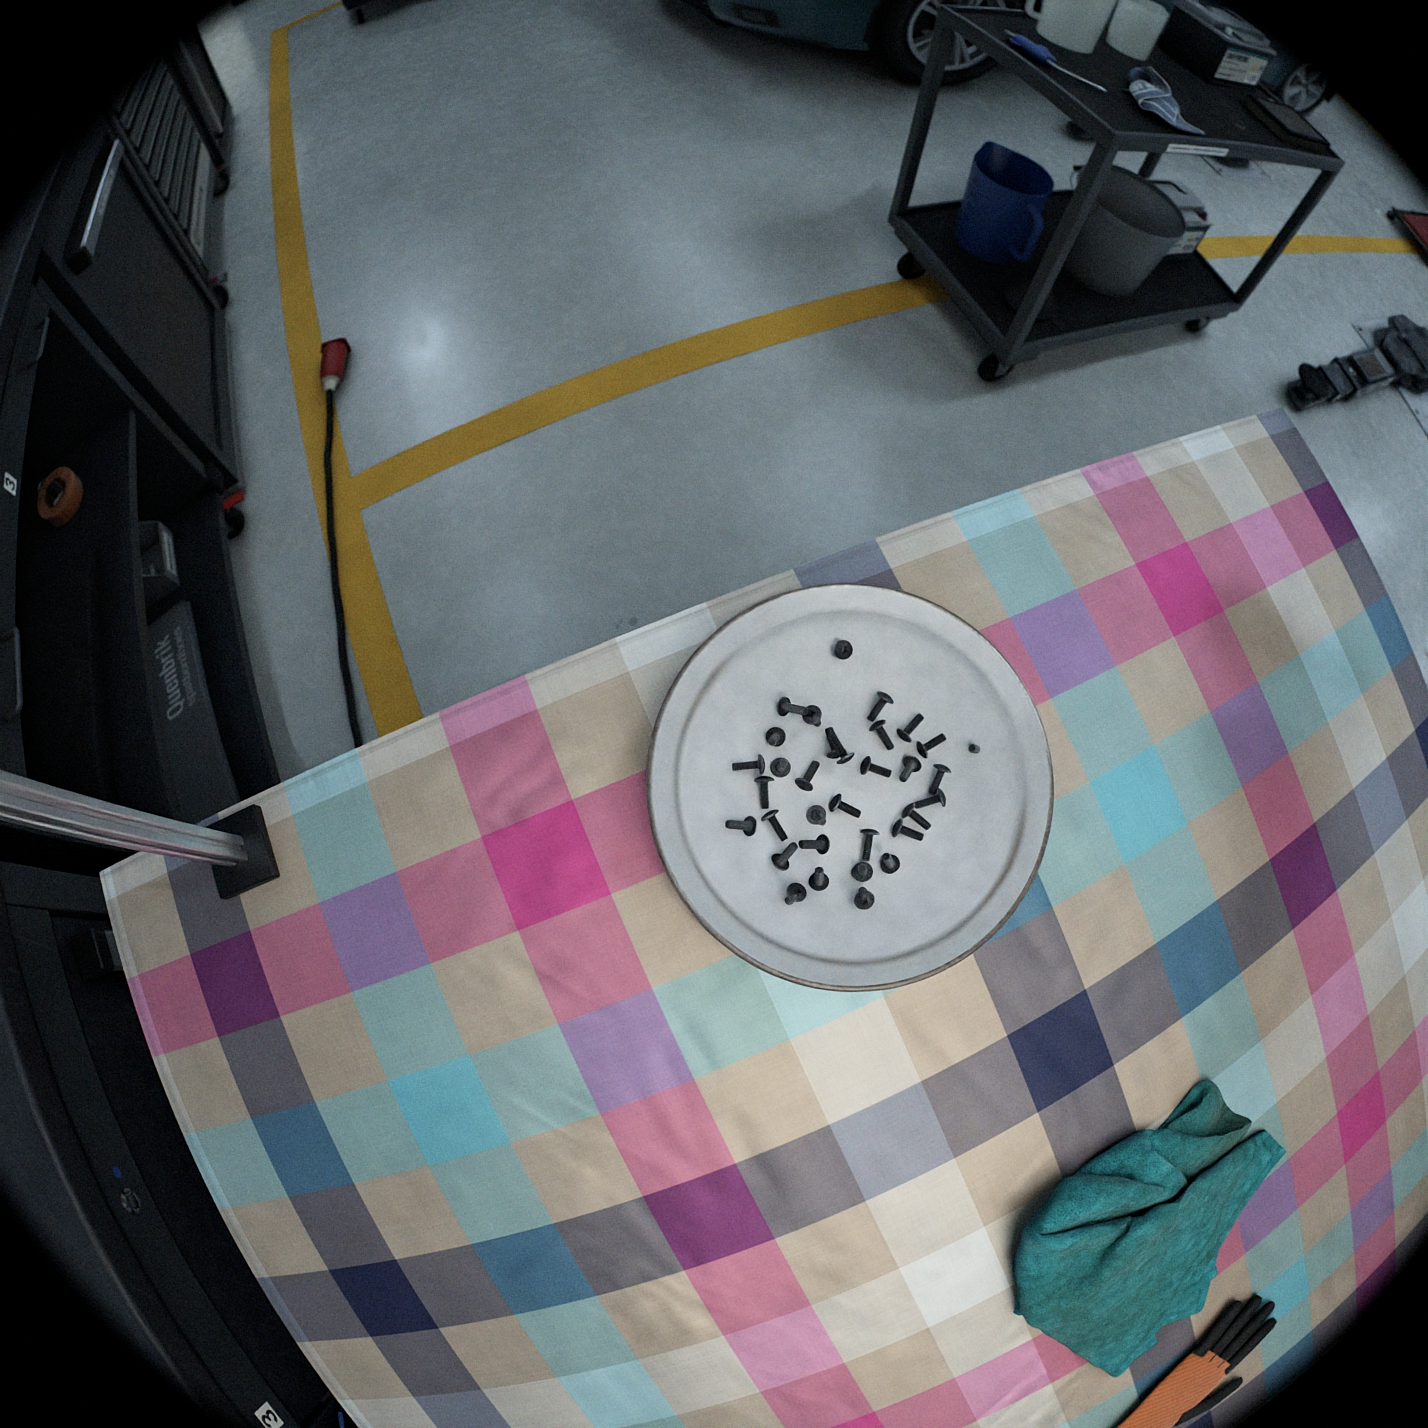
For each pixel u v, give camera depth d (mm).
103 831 353
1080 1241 442
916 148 1379
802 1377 452
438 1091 506
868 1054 524
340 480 1614
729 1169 501
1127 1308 440
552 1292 468
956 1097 517
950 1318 467
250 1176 474
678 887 505
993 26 990
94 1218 372
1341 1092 509
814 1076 520
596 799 563
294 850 545
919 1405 442
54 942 526
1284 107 993
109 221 971
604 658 589
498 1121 503
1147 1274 448
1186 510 642
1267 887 558
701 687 545
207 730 1278
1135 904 554
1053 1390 441
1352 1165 487
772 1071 520
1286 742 590
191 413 1359
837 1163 503
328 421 1636
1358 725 598
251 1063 500
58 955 524
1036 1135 509
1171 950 545
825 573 610
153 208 1198
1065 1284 441
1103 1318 436
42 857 620
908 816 558
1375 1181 479
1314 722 596
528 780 565
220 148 1853
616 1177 496
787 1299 473
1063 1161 503
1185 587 622
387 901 539
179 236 1404
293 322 1740
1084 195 1038
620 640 592
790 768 559
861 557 615
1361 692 606
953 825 553
